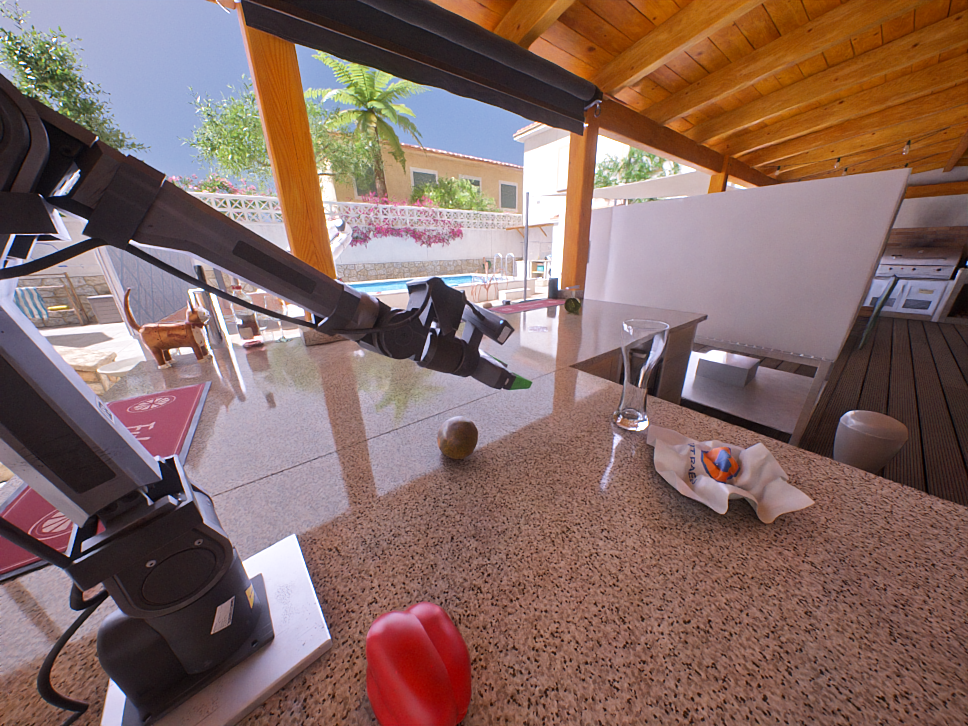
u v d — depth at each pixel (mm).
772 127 2935
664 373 1542
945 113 2984
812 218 1454
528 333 1330
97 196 165
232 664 255
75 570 169
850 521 393
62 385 171
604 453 540
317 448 571
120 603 192
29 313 5684
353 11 1023
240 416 691
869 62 1973
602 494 449
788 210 1514
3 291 157
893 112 2799
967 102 2497
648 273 2135
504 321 394
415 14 1087
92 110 6262
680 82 2117
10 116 131
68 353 2235
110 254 1510
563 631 288
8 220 135
